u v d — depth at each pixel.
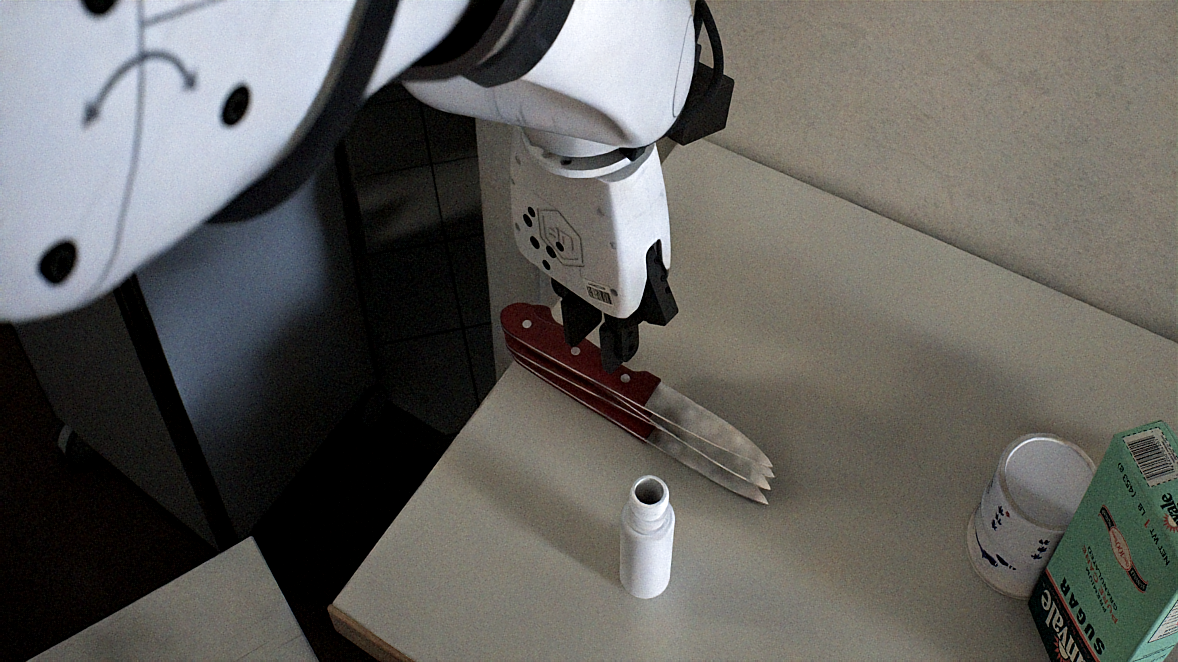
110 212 0.163
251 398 1.432
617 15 0.418
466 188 2.179
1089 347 0.856
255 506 1.510
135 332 1.176
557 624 0.671
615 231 0.635
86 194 0.155
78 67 0.145
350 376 1.656
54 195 0.149
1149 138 0.794
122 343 1.222
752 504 0.743
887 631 0.680
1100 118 0.807
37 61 0.139
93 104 0.150
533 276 1.233
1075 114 0.816
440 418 1.798
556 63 0.409
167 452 1.355
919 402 0.811
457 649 0.653
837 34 0.886
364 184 2.167
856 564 0.714
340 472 1.706
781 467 0.766
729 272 0.892
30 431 1.682
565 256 0.680
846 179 0.961
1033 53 0.808
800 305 0.872
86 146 0.152
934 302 0.882
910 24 0.848
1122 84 0.783
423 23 0.237
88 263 0.164
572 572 0.698
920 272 0.904
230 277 1.319
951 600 0.697
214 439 1.377
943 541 0.729
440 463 0.748
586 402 0.785
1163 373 0.840
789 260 0.905
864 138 0.928
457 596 0.679
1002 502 0.674
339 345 1.602
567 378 0.786
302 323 1.496
